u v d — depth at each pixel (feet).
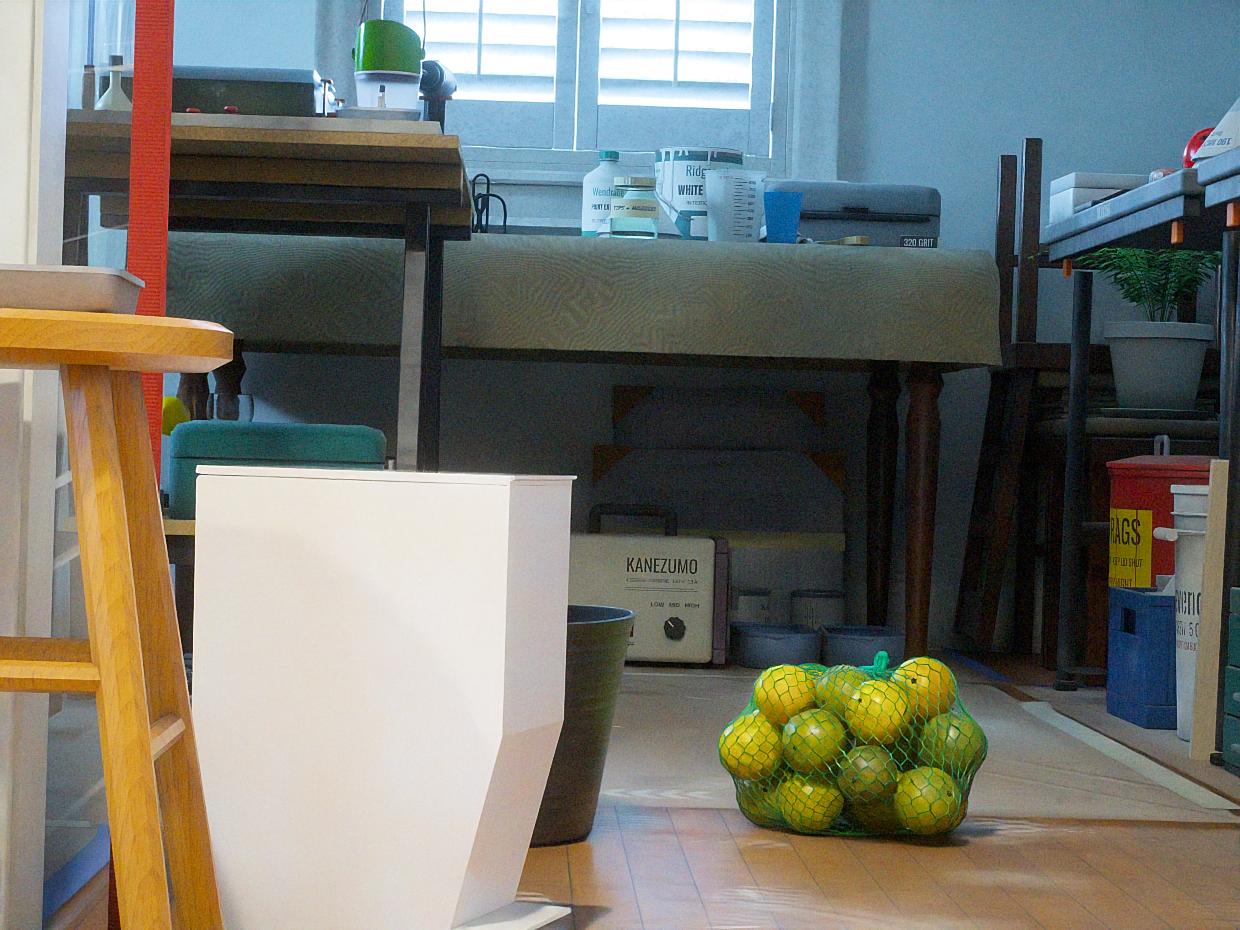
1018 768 13.225
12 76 7.448
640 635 18.463
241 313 17.974
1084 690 17.811
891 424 20.505
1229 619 13.393
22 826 7.559
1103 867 10.127
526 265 18.040
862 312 18.080
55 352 6.391
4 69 7.447
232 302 17.977
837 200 20.000
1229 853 10.595
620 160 21.072
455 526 7.669
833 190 20.001
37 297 6.543
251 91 16.288
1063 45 21.133
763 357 20.948
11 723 7.471
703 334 18.057
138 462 7.113
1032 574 20.908
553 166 21.047
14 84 7.448
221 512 7.833
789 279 18.091
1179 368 18.645
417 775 7.699
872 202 20.006
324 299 18.008
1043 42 21.129
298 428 13.942
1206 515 14.506
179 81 16.284
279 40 20.991
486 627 7.649
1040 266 20.889
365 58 15.091
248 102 16.288
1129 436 18.220
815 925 8.696
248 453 13.906
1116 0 21.139
